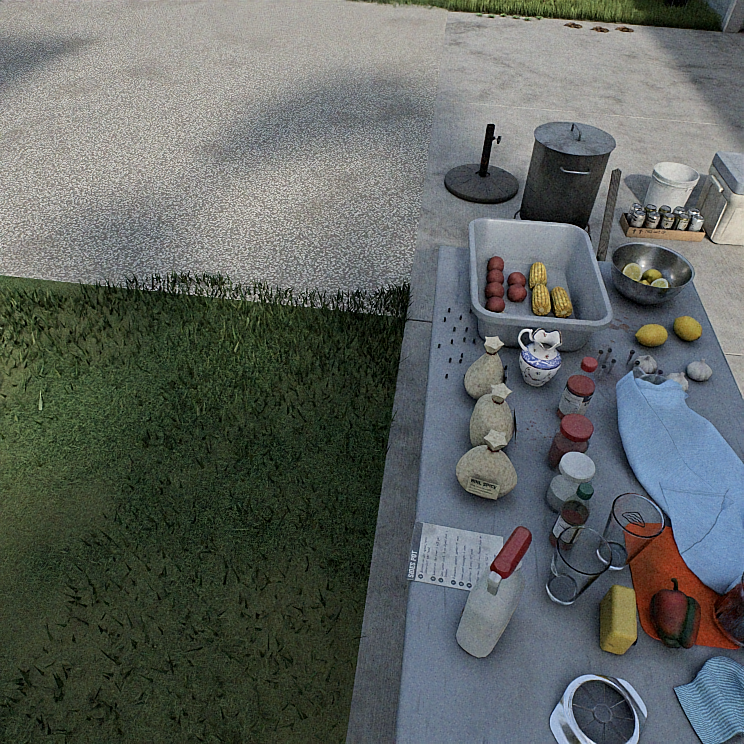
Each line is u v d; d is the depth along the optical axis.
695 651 0.994
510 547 0.817
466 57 5.497
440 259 1.808
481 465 1.135
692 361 1.510
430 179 3.750
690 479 1.236
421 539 1.130
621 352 1.527
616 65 5.467
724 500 1.199
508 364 1.484
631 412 1.265
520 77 5.149
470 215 3.446
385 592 1.823
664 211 3.303
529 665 0.973
